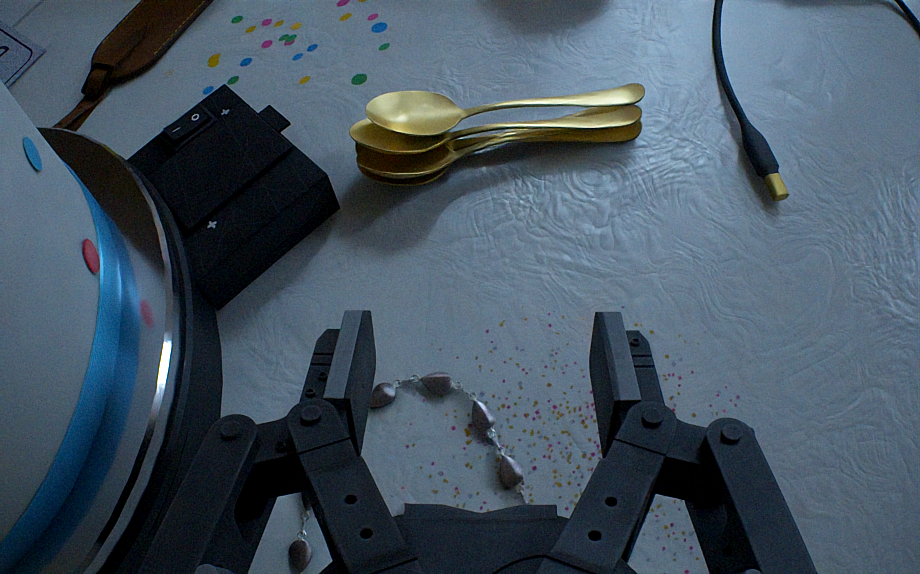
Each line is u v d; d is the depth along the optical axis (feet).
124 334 0.765
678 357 0.910
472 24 1.252
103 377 0.715
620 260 0.988
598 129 1.062
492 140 1.050
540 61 1.191
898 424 0.825
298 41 1.275
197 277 0.918
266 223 0.951
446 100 1.076
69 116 1.222
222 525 0.440
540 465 0.858
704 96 1.128
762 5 1.238
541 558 0.413
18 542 0.615
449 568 0.409
